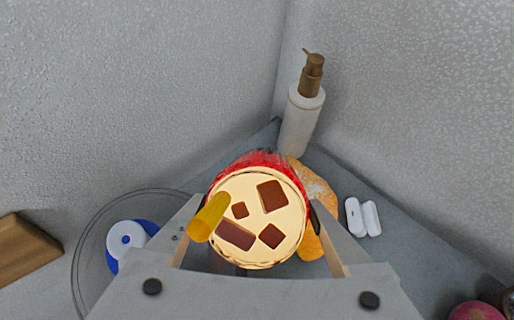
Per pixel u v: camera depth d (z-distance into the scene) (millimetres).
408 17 264
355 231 278
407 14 264
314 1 368
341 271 76
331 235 101
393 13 278
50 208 258
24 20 174
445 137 260
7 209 215
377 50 311
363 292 53
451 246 275
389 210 319
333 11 347
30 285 281
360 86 349
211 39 330
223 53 357
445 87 248
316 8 369
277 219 128
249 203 134
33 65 192
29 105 201
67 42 207
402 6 266
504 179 204
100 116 262
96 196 306
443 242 262
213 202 114
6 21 164
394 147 328
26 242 227
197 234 93
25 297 283
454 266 231
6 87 180
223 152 490
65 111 230
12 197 216
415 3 252
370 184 384
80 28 210
